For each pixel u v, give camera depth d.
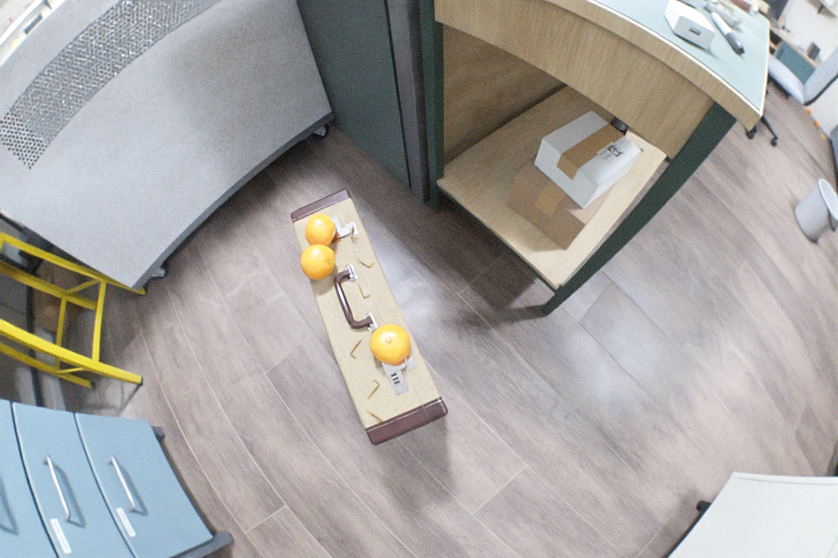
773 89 1.502
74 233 0.553
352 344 0.498
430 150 0.767
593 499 0.660
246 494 0.698
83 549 0.209
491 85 0.796
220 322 0.907
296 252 0.990
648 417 0.734
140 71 0.478
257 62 0.718
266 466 0.735
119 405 0.788
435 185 0.882
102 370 0.666
